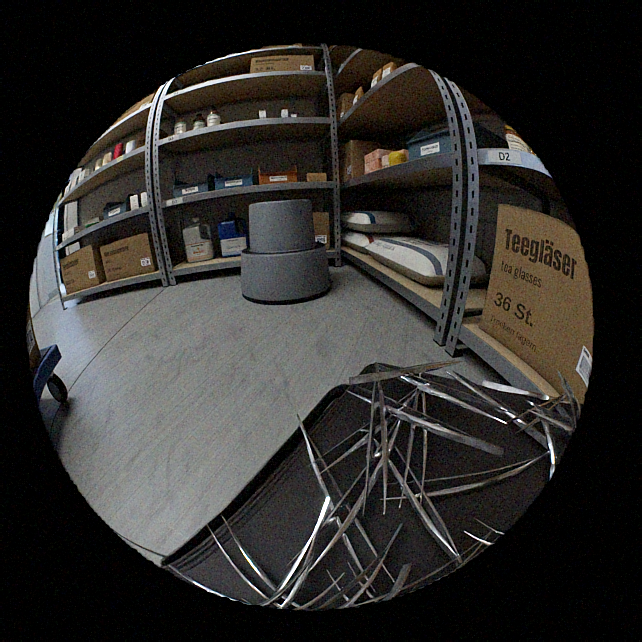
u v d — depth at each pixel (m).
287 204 0.843
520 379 0.349
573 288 0.224
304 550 0.085
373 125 1.122
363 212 1.293
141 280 1.289
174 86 0.905
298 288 0.931
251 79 0.897
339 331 0.735
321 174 1.255
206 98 1.029
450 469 0.139
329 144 1.461
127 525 0.199
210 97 1.032
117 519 0.199
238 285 1.229
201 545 0.096
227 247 1.431
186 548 0.139
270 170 1.523
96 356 0.643
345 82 1.014
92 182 1.046
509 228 0.360
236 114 1.269
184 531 0.230
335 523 0.111
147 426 0.406
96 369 0.576
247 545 0.101
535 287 0.325
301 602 0.062
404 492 0.123
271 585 0.070
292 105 1.299
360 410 0.209
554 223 0.235
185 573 0.068
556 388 0.276
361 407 0.212
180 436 0.393
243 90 1.043
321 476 0.142
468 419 0.179
